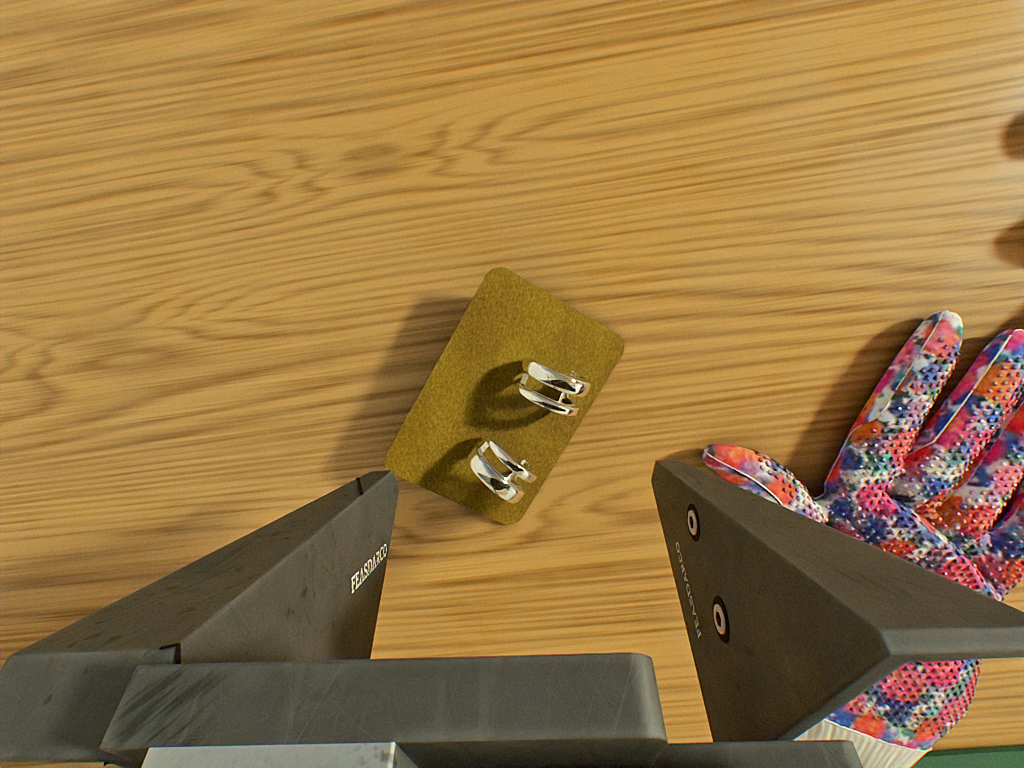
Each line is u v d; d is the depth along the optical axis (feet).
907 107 0.545
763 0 0.542
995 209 0.552
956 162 0.549
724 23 0.547
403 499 0.636
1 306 0.639
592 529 0.625
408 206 0.592
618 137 0.568
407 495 0.635
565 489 0.621
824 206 0.563
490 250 0.592
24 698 0.180
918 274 0.565
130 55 0.591
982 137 0.544
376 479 0.461
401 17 0.567
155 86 0.594
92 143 0.607
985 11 0.530
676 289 0.584
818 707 0.222
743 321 0.583
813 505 0.568
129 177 0.609
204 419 0.640
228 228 0.609
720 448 0.576
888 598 0.204
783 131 0.556
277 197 0.600
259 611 0.249
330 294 0.610
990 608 0.194
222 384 0.633
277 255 0.609
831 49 0.543
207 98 0.592
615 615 0.637
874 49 0.541
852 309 0.574
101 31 0.590
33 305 0.636
